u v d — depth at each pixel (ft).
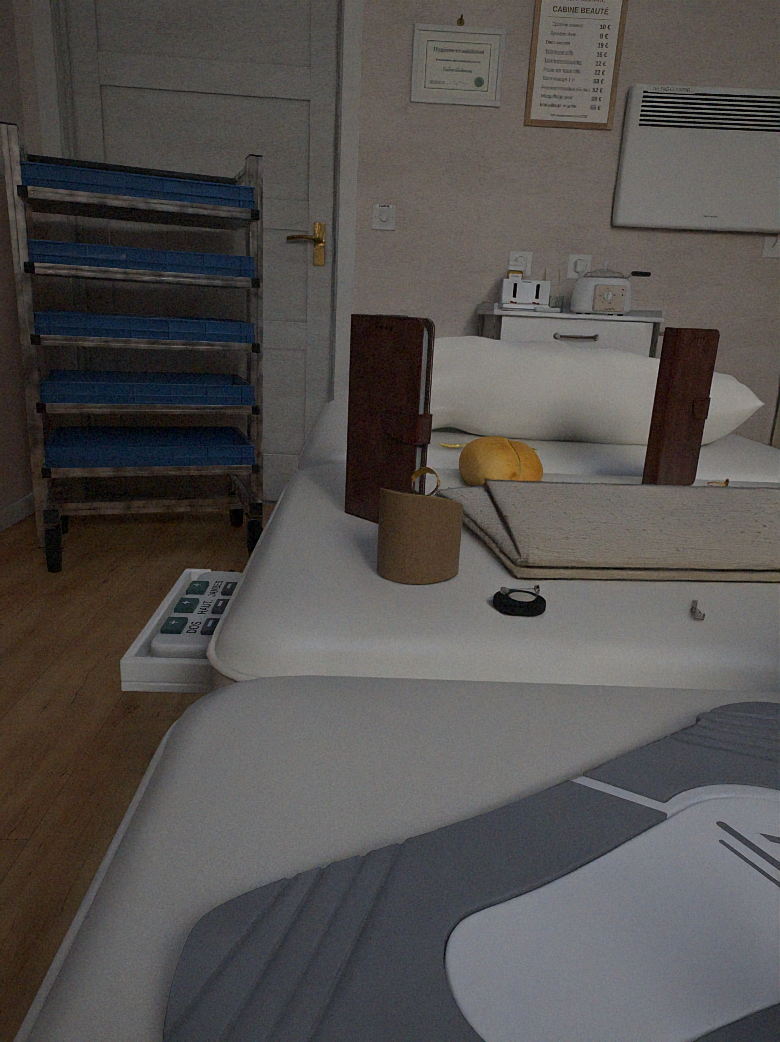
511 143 8.972
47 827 3.865
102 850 3.722
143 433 8.635
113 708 4.989
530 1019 0.582
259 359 8.109
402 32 8.640
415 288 9.384
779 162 8.848
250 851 0.790
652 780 0.885
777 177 8.891
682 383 2.465
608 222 9.234
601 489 2.227
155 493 10.270
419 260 9.296
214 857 0.783
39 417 7.566
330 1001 0.589
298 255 9.532
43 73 8.637
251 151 9.202
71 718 4.852
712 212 8.973
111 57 8.868
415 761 0.954
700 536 1.784
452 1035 0.564
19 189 6.532
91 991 0.642
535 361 3.347
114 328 7.088
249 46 8.907
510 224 9.211
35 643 5.857
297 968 0.613
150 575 7.399
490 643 1.359
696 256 9.367
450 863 0.735
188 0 8.773
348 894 0.692
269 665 1.321
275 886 0.696
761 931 0.680
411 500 1.515
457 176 9.053
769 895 0.722
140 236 9.431
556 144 8.987
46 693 5.139
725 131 8.739
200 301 9.654
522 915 0.680
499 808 0.820
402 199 9.106
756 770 0.918
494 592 1.550
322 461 2.954
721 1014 0.597
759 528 1.863
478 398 3.340
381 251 9.258
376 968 0.616
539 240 9.269
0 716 4.841
